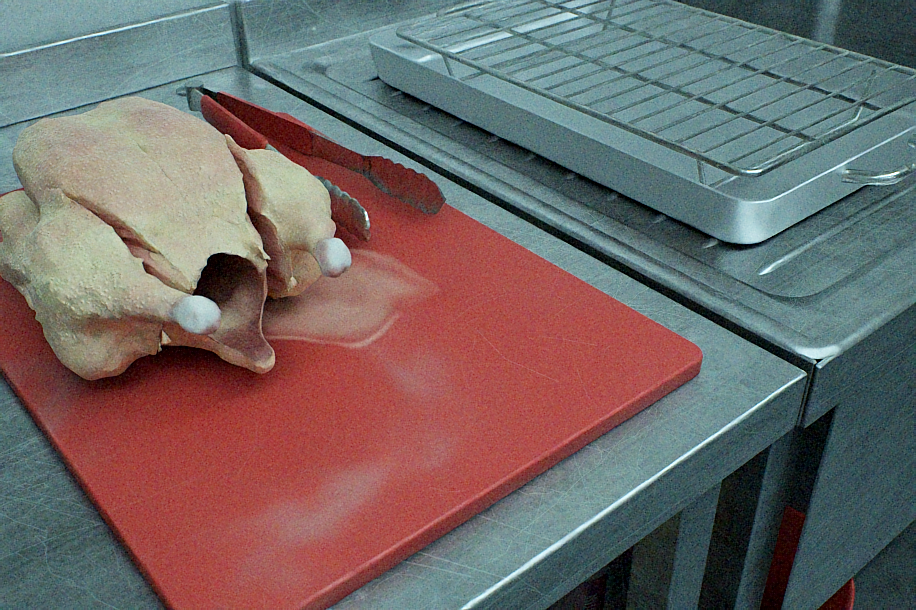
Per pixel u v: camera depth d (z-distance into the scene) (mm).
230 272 522
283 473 447
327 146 708
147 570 401
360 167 689
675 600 627
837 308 574
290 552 407
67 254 444
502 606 414
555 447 459
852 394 599
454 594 402
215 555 406
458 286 577
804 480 1433
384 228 637
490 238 624
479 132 809
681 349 522
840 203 696
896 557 1309
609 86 879
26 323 551
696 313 571
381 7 1008
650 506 466
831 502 665
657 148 767
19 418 500
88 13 834
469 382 501
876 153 685
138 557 407
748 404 501
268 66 924
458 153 761
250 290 512
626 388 495
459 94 803
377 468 448
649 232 665
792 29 1365
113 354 472
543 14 1018
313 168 713
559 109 836
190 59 896
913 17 1297
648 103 844
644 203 689
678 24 964
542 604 437
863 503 715
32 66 808
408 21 1036
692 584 634
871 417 641
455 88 803
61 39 818
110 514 427
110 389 500
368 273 589
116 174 470
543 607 439
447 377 504
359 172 691
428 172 732
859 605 1244
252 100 856
